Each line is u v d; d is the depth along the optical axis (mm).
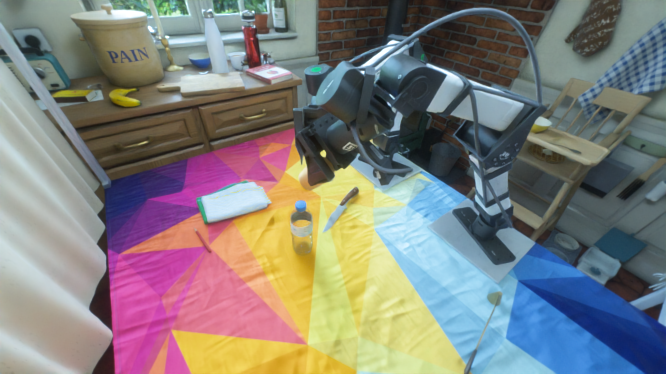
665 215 1320
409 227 769
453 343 532
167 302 572
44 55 935
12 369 308
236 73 1181
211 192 849
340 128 411
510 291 626
